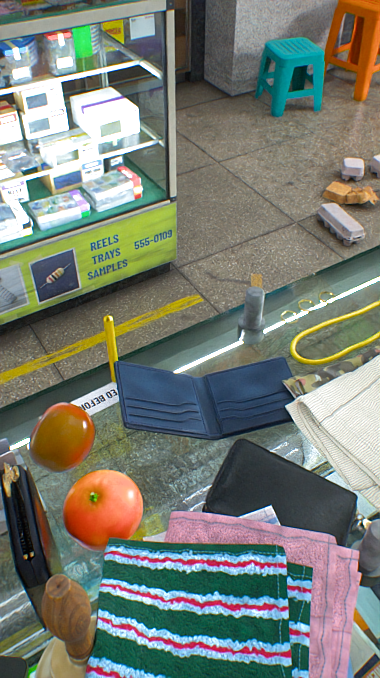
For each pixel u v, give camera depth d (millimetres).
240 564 418
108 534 449
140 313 2075
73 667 365
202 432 553
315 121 3152
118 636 369
